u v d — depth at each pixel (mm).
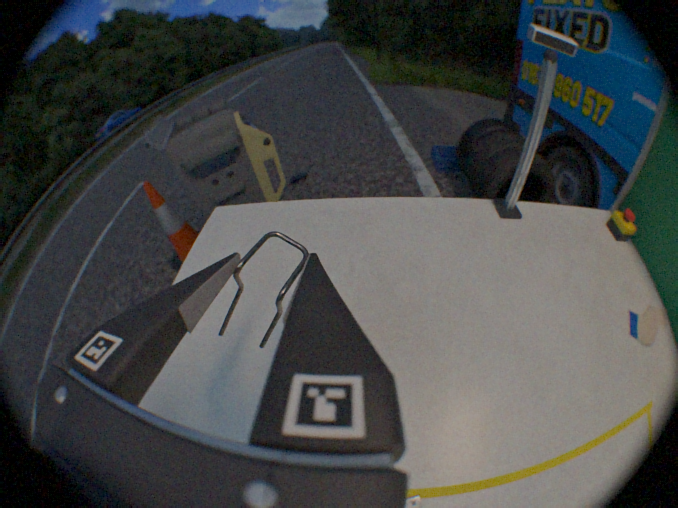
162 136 863
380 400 51
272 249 482
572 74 801
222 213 594
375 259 433
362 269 423
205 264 480
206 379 314
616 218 347
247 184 1087
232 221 563
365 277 411
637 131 444
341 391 54
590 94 714
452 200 513
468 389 264
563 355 250
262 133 959
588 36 493
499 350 289
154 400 283
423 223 476
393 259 428
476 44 4623
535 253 385
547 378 237
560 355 252
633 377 159
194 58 24471
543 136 1375
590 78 655
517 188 415
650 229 258
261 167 1067
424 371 294
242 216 570
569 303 302
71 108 8569
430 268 404
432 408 258
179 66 20086
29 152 6045
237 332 368
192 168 835
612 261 323
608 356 212
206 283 112
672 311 160
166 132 940
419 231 463
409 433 241
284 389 54
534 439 185
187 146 809
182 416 269
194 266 481
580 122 899
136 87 16520
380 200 539
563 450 153
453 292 367
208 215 1065
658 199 218
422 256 423
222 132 860
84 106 9766
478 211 480
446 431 233
